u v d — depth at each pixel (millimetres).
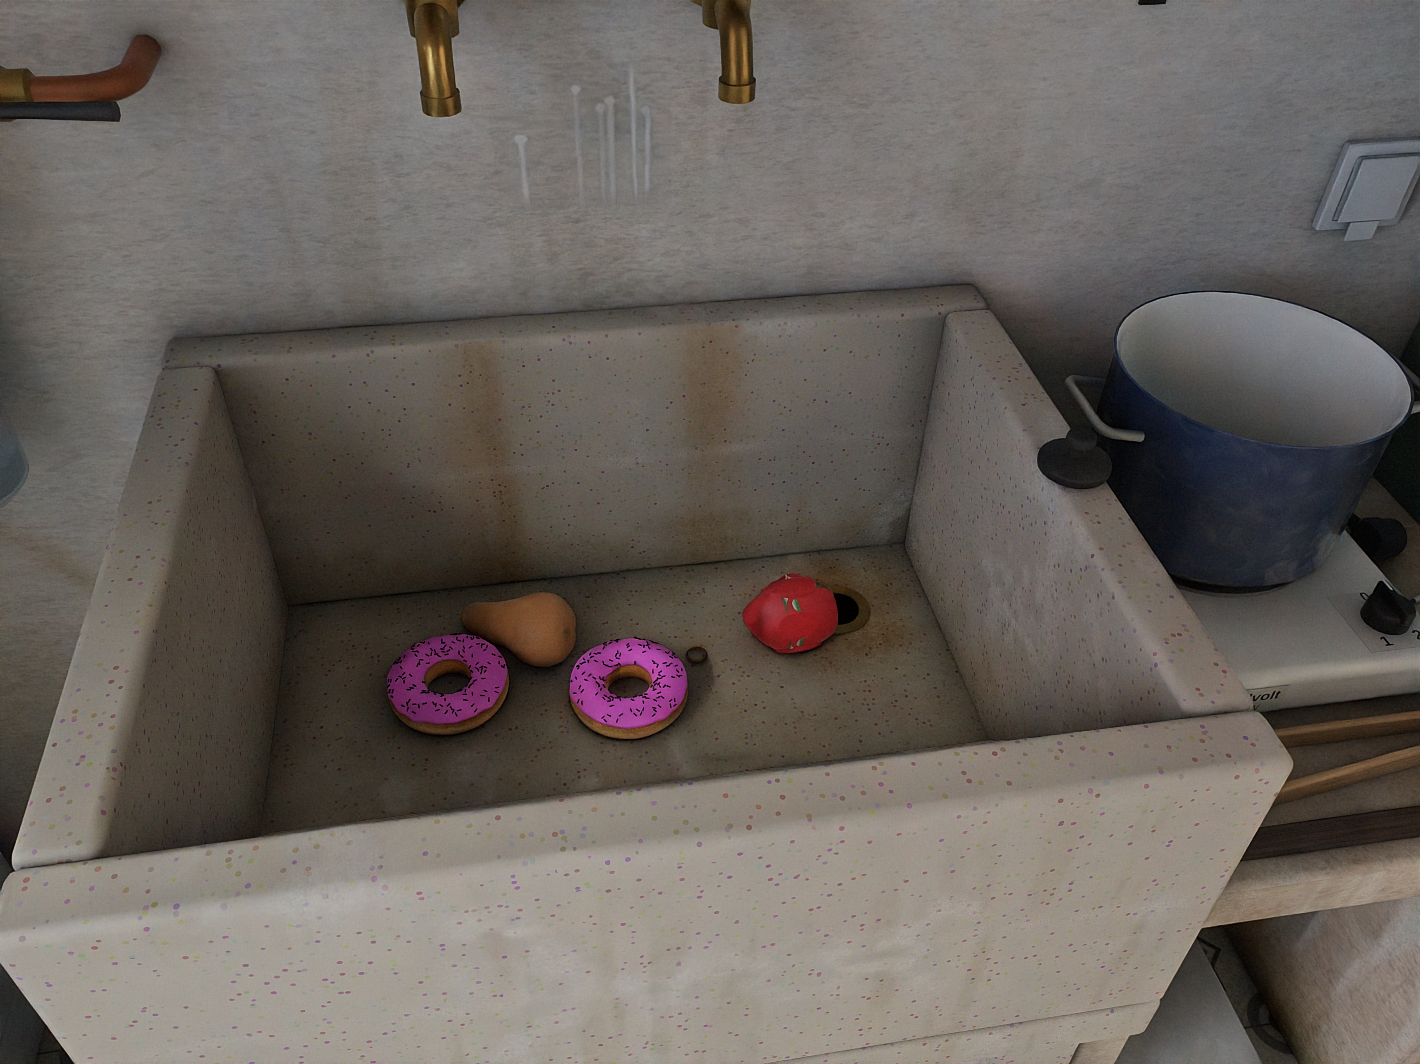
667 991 725
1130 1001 850
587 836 627
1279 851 890
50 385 990
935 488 1103
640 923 667
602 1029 743
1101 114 989
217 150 886
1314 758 968
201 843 789
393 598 1150
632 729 1007
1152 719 747
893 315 1033
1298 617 1000
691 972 714
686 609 1148
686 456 1096
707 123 936
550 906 640
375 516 1080
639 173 953
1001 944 759
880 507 1182
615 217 975
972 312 1033
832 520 1182
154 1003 635
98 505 1076
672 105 921
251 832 916
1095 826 681
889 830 647
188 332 979
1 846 1363
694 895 657
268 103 869
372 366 977
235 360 955
